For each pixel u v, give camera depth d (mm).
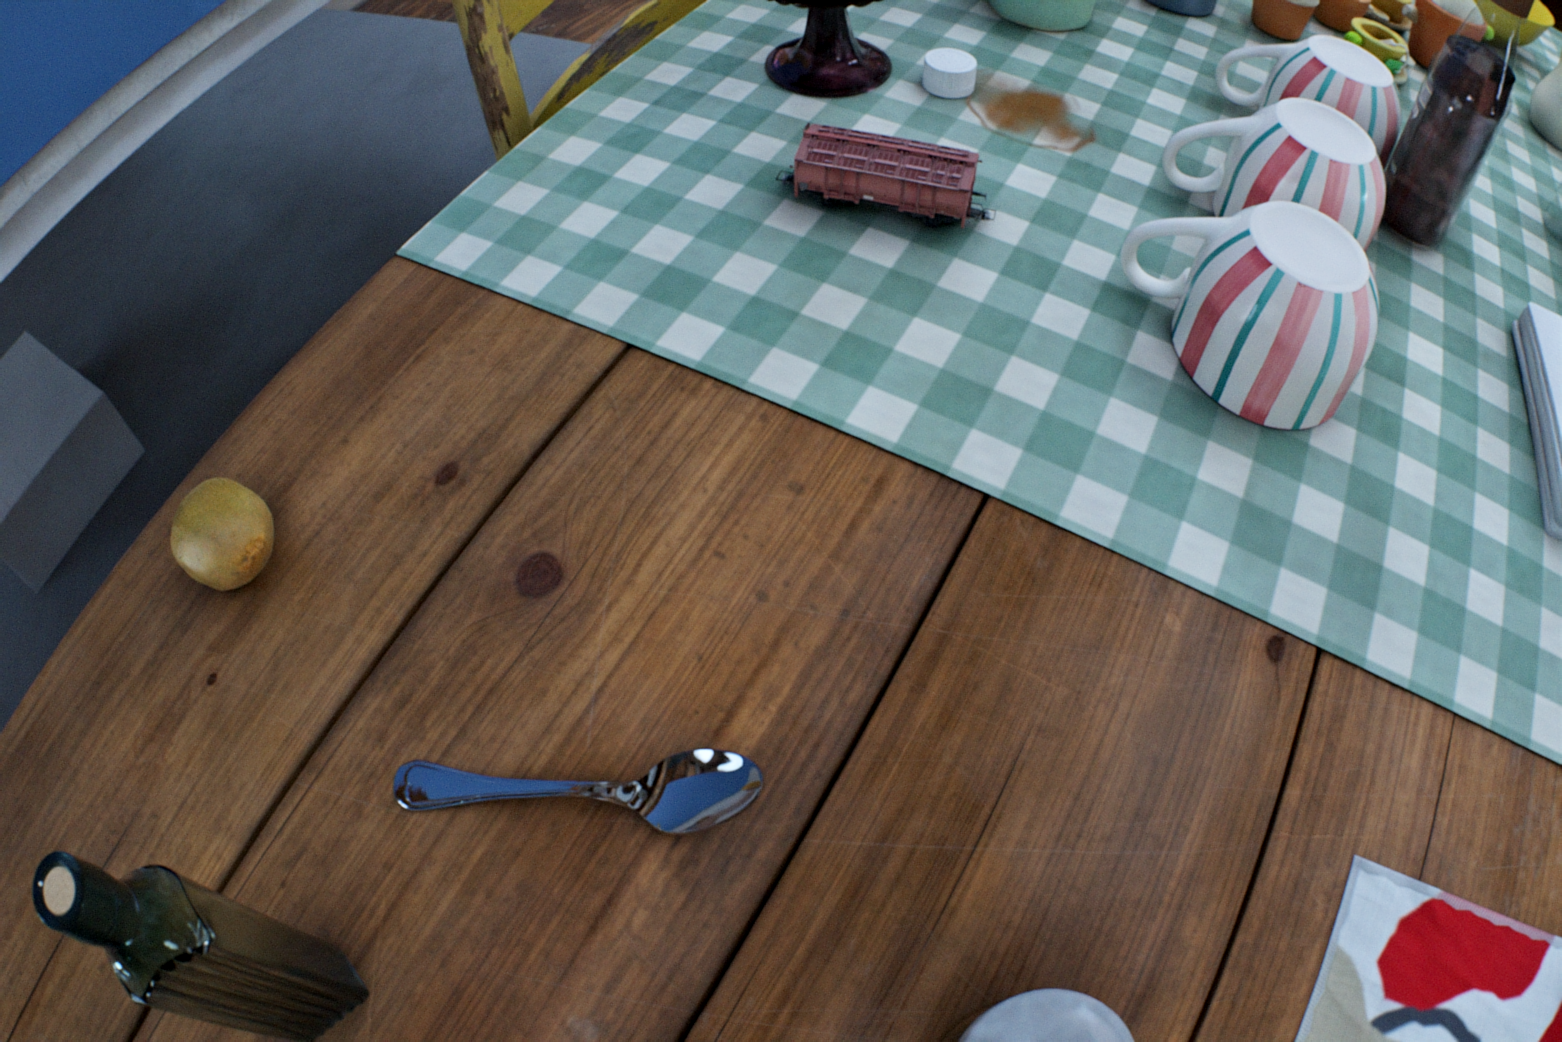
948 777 337
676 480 407
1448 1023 271
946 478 409
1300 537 393
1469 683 352
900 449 416
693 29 623
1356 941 295
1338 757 338
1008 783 336
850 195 487
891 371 440
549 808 328
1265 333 390
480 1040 279
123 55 492
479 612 371
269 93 1565
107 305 1233
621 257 483
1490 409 441
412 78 1544
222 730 336
